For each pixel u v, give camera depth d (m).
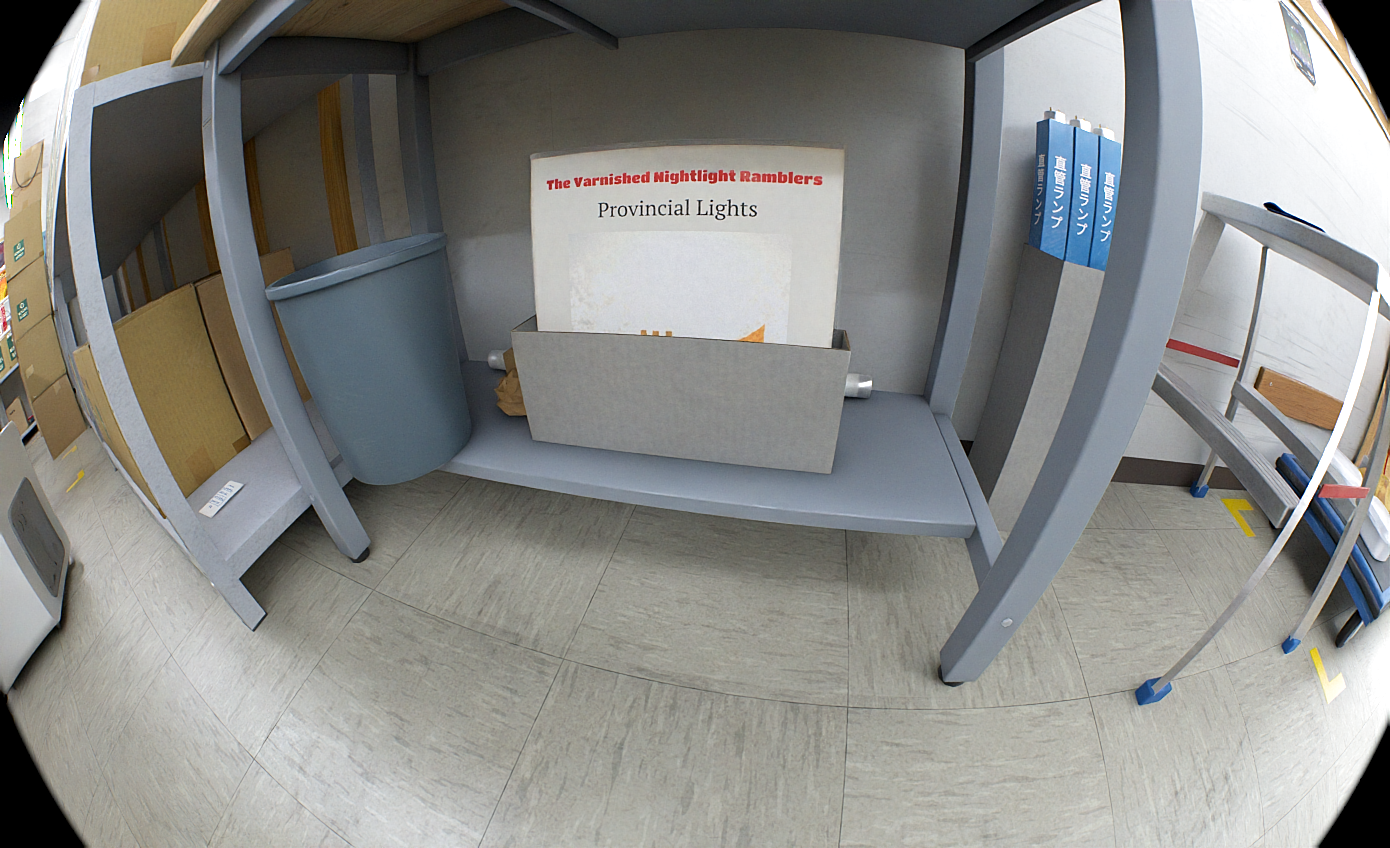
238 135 0.251
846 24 0.339
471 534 0.608
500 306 0.744
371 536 0.587
